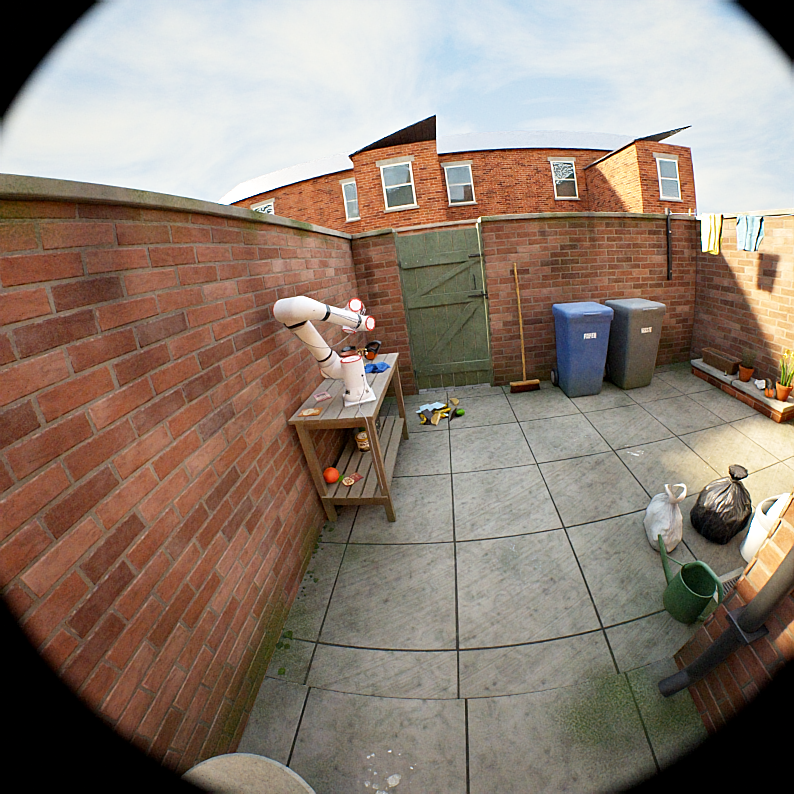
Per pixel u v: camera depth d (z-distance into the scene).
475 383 3.376
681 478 1.497
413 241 2.957
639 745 0.412
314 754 0.536
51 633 0.249
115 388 0.586
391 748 0.569
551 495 1.696
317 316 1.348
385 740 0.597
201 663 0.579
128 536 0.528
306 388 1.777
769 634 0.324
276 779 0.249
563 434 2.282
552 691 0.684
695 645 0.557
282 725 0.623
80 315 0.489
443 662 0.877
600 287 2.944
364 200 7.346
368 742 0.590
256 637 0.863
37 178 0.321
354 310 1.688
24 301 0.345
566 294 3.004
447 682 0.795
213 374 0.999
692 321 2.945
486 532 1.526
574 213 2.713
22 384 0.338
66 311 0.451
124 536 0.516
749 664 0.340
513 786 0.410
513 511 1.638
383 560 1.428
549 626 0.941
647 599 0.906
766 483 1.166
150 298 0.720
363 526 1.683
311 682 0.804
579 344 2.597
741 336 2.195
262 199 10.528
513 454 2.165
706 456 1.588
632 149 6.394
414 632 1.023
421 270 3.042
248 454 1.142
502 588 1.174
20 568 0.247
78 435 0.458
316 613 1.127
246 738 0.552
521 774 0.440
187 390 0.856
